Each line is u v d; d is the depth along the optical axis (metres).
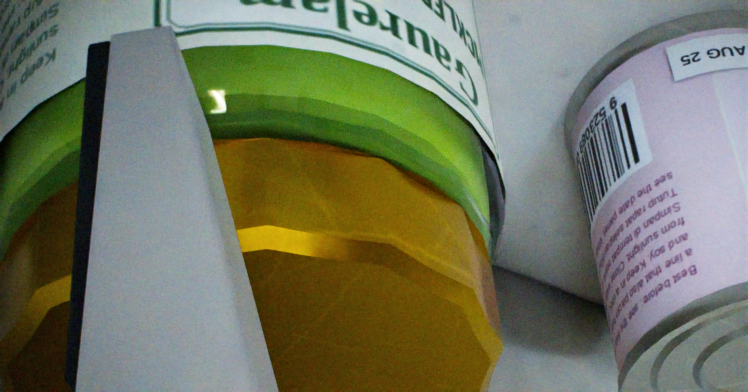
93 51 0.105
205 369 0.082
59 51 0.185
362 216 0.173
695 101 0.288
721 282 0.264
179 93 0.100
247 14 0.180
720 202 0.273
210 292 0.086
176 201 0.092
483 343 0.190
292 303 0.177
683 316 0.265
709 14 0.298
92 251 0.090
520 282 0.379
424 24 0.196
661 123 0.289
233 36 0.178
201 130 0.103
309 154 0.175
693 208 0.275
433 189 0.186
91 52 0.105
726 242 0.268
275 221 0.167
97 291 0.087
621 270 0.286
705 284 0.266
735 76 0.289
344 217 0.172
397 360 0.191
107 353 0.083
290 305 0.177
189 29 0.178
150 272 0.088
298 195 0.171
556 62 0.307
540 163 0.335
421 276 0.176
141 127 0.097
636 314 0.278
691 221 0.274
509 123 0.322
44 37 0.189
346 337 0.185
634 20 0.299
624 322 0.282
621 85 0.301
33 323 0.175
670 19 0.300
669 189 0.280
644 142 0.290
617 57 0.303
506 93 0.313
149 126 0.097
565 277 0.377
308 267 0.170
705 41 0.295
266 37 0.178
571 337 0.381
